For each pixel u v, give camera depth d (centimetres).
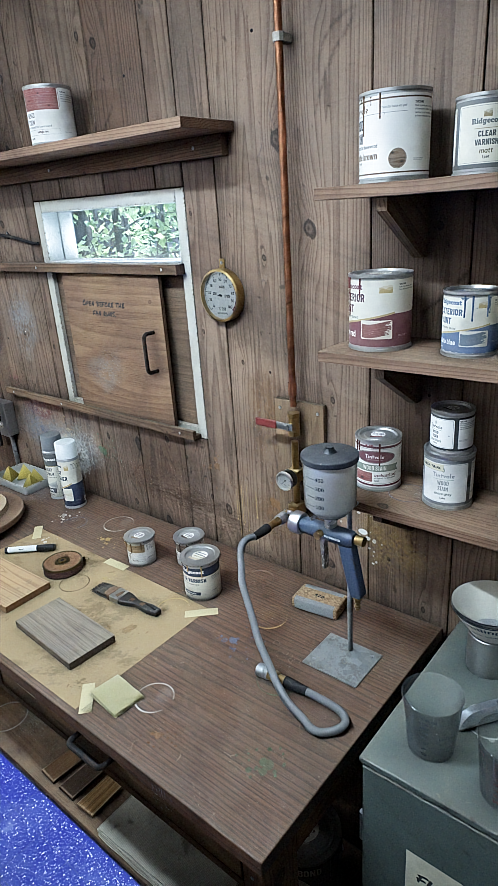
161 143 131.2
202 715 108.1
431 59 94.1
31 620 134.0
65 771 175.6
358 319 101.2
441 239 101.9
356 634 125.7
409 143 88.7
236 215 127.1
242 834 87.2
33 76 153.3
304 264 120.4
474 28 89.1
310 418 130.5
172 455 167.1
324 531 105.0
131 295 154.0
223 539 164.7
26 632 131.6
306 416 131.0
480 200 96.1
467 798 85.9
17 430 218.7
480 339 92.1
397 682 112.5
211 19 116.1
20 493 201.7
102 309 163.3
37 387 201.3
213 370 146.3
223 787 94.4
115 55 134.1
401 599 132.1
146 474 177.8
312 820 100.9
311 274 120.1
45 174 159.7
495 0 86.4
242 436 147.2
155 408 162.5
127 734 105.2
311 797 91.9
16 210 176.6
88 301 166.1
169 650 124.7
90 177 152.0
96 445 189.9
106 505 189.3
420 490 112.3
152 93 130.9
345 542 102.4
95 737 105.7
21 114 161.1
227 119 121.0
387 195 88.0
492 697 102.7
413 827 90.8
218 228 131.5
